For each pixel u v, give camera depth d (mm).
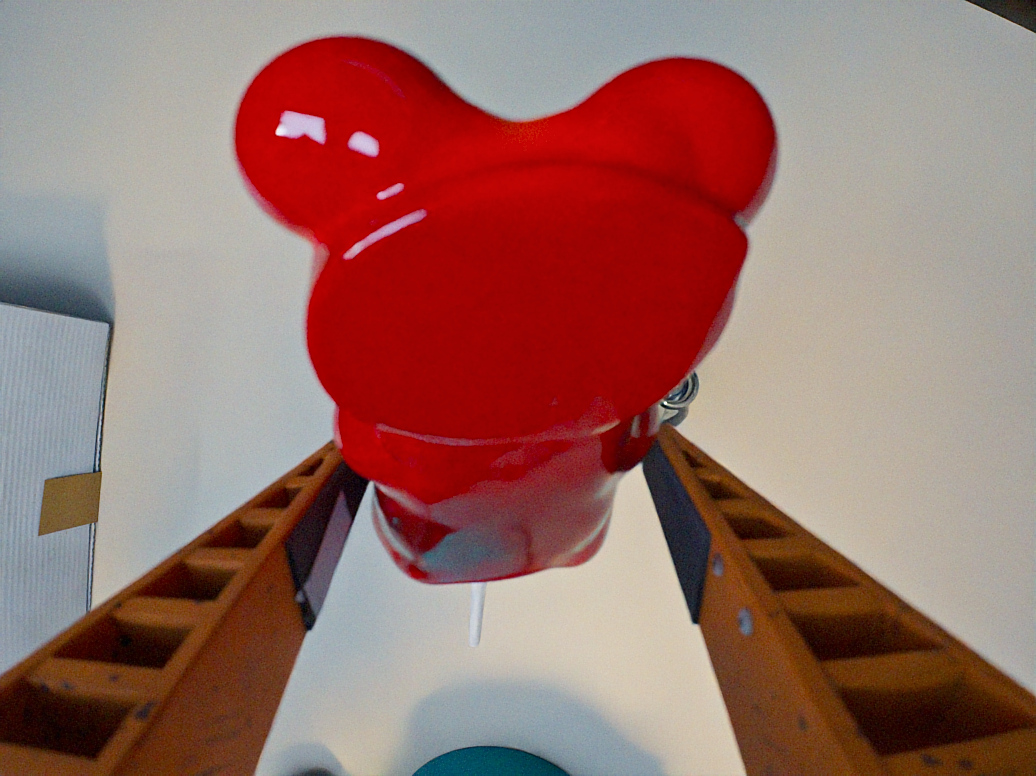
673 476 85
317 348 51
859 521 403
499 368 57
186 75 479
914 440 400
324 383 54
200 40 479
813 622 55
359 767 440
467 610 434
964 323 397
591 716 421
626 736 417
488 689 430
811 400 410
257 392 460
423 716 436
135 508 471
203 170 473
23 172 499
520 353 56
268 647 63
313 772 445
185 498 465
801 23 418
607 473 79
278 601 67
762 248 417
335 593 447
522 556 94
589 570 424
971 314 397
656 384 64
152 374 472
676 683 414
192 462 465
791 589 66
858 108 411
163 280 474
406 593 440
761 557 64
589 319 54
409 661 438
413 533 83
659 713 415
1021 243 393
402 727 437
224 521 73
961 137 401
